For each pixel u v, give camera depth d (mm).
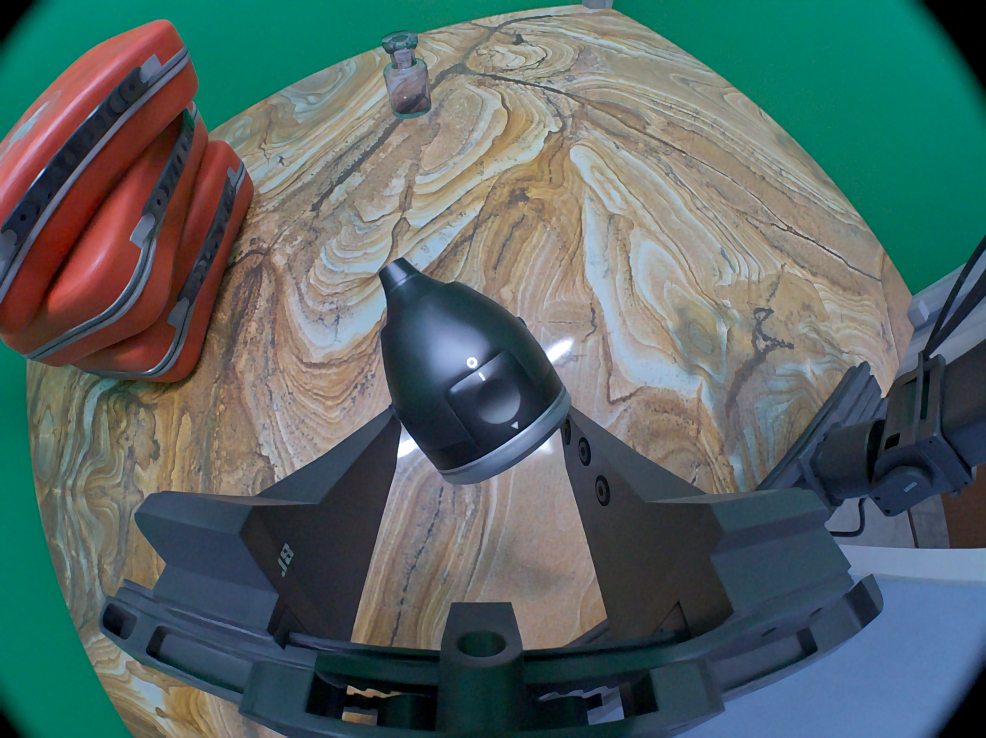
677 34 431
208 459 274
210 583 53
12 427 247
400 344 99
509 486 268
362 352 297
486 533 259
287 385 290
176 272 247
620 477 81
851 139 293
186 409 286
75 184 127
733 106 400
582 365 291
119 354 218
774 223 335
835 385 282
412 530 260
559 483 268
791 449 263
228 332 305
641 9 443
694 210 335
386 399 286
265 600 52
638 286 310
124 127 142
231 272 323
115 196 162
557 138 361
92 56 115
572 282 311
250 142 380
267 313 309
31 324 140
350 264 319
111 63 104
